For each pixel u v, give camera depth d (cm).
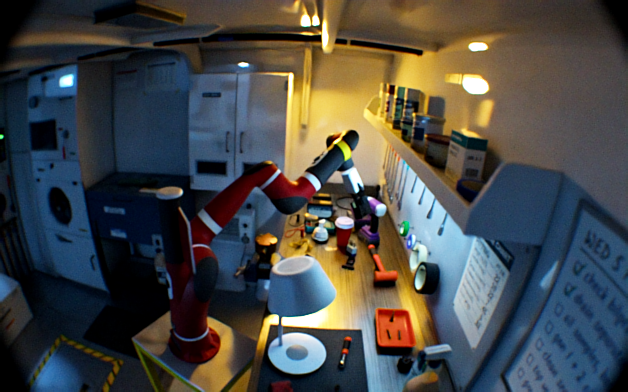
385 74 213.2
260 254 121.9
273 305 84.4
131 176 224.4
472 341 72.5
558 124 48.2
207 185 214.2
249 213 240.0
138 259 251.3
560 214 47.6
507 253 63.5
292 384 88.0
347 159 152.6
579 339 34.8
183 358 99.6
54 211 200.3
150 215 195.7
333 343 106.6
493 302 66.2
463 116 96.4
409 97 127.6
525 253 56.3
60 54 113.8
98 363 160.1
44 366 133.8
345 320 119.0
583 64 37.6
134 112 223.4
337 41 139.9
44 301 194.0
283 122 198.8
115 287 241.8
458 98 100.2
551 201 48.8
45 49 86.8
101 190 193.4
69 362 149.2
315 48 203.1
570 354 35.9
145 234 201.0
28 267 212.4
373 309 125.9
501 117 71.9
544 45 49.2
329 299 84.8
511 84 65.6
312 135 230.4
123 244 260.8
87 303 212.3
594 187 37.9
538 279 52.4
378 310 121.7
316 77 215.5
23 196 197.6
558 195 48.6
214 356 104.7
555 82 47.6
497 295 65.0
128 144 232.8
